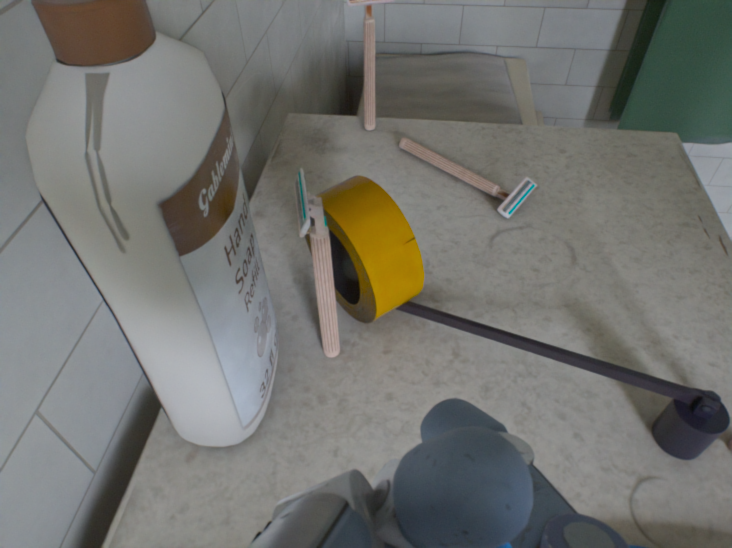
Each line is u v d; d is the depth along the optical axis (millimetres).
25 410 259
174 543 281
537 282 402
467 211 461
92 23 165
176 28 380
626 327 371
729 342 359
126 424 356
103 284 215
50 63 257
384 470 113
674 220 446
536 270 410
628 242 429
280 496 297
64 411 289
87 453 314
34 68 247
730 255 416
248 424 305
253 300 279
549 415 326
